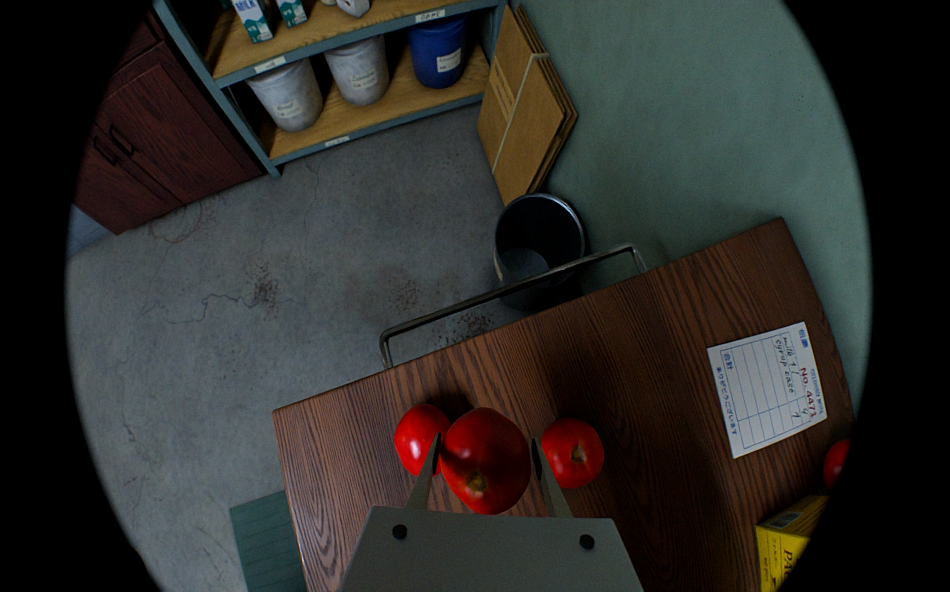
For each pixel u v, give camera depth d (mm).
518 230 1294
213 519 1136
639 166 788
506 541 135
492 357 414
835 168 374
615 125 830
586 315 429
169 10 768
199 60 935
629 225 891
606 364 414
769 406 400
